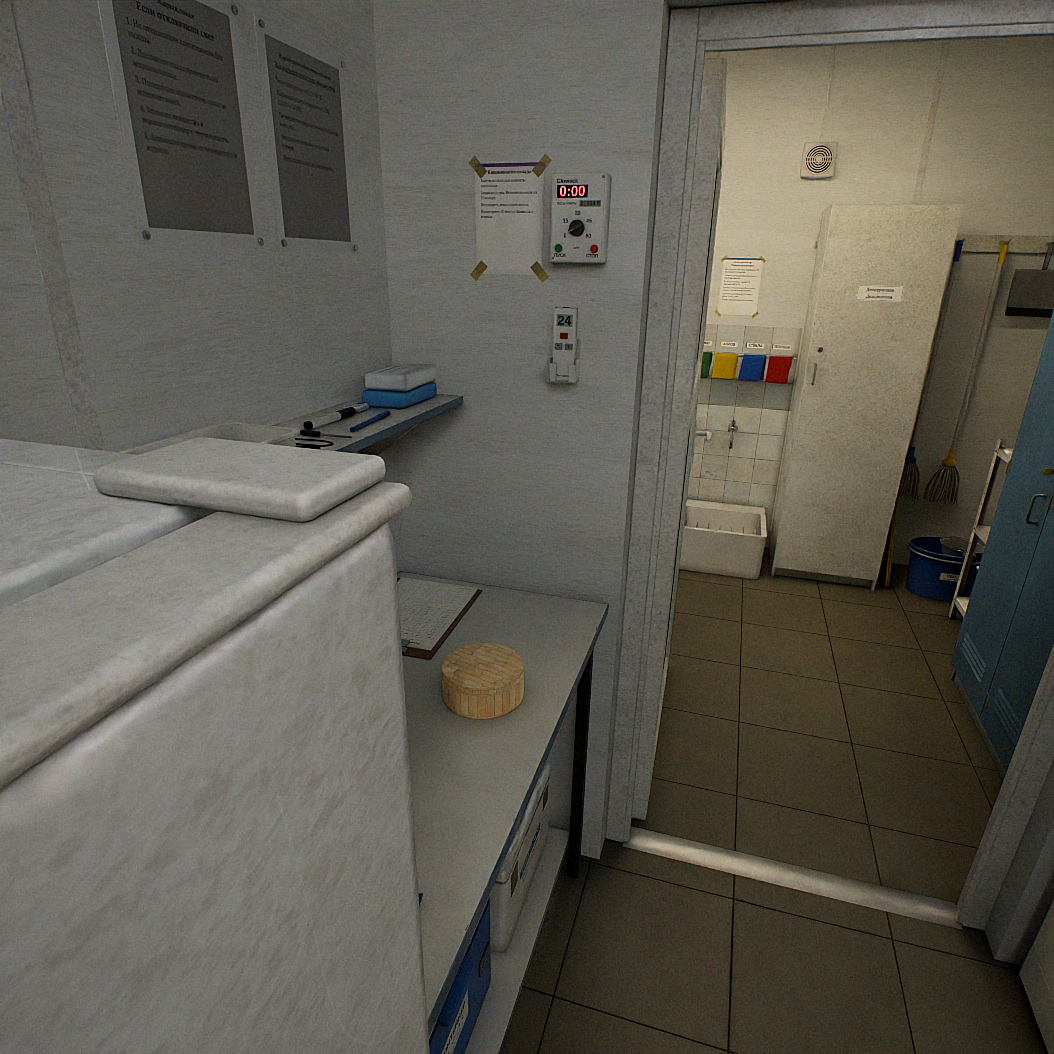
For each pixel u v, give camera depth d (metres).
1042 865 1.496
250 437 0.990
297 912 0.236
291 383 1.195
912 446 3.583
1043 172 3.056
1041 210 3.108
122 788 0.155
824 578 3.645
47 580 0.200
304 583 0.220
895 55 3.067
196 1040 0.190
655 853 1.915
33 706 0.134
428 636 1.397
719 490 4.048
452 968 0.738
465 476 1.584
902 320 3.057
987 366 3.401
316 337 1.248
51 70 0.720
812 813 2.068
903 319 3.054
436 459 1.592
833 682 2.741
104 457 0.309
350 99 1.251
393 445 1.592
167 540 0.216
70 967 0.146
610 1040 1.440
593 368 1.403
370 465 0.268
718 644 3.007
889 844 1.957
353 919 0.279
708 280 2.165
